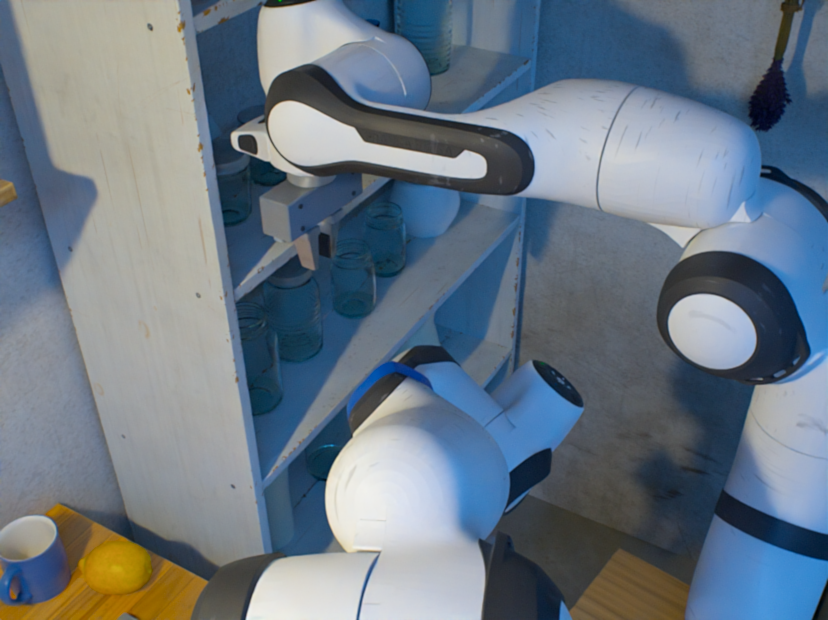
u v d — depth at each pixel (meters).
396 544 0.537
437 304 1.717
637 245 1.922
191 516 1.476
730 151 0.720
